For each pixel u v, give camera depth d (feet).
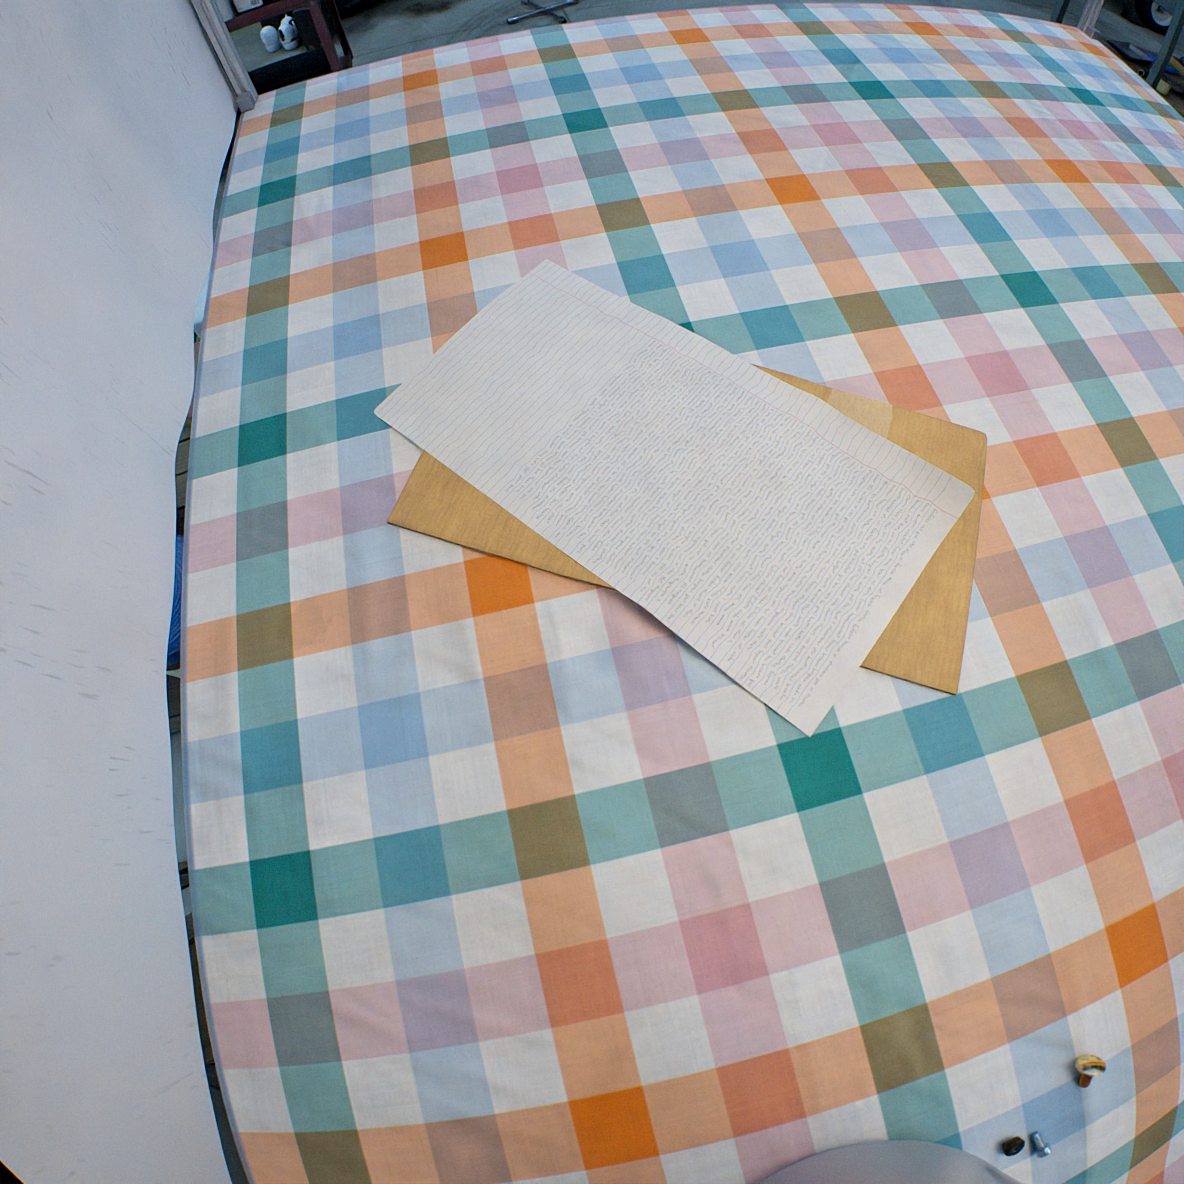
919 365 1.447
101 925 0.844
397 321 1.554
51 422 0.998
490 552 1.287
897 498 1.293
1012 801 1.083
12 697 0.810
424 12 7.481
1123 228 1.644
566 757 1.149
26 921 0.695
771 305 1.527
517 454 1.369
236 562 1.320
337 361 1.515
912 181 1.707
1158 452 1.344
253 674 1.226
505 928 1.043
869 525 1.279
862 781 1.112
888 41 2.052
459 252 1.639
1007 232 1.623
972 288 1.540
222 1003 0.996
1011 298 1.526
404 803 1.127
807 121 1.827
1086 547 1.261
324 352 1.528
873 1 7.334
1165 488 1.308
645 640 1.225
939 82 1.936
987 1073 0.911
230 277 1.661
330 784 1.142
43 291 0.990
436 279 1.604
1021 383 1.423
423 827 1.110
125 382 1.255
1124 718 1.125
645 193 1.702
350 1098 0.937
